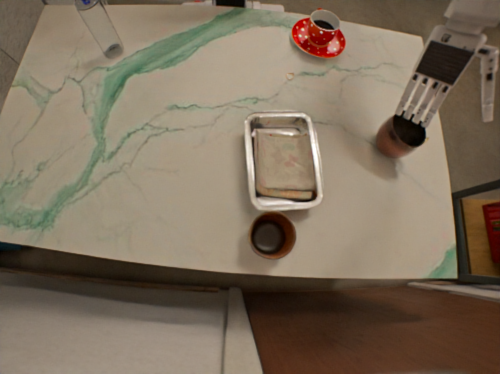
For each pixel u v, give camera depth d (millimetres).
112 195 527
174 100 582
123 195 528
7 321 432
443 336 432
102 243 503
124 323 518
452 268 512
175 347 409
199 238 513
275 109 584
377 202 542
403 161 568
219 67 607
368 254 515
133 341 416
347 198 542
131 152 550
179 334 483
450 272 510
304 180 529
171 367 328
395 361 341
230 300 828
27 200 517
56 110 571
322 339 470
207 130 567
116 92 585
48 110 570
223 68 607
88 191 527
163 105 579
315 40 600
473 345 384
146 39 626
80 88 586
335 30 558
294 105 589
